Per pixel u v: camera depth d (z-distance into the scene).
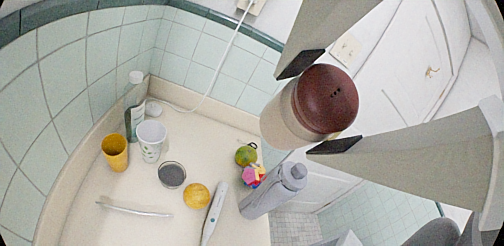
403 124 0.761
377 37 0.444
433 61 0.457
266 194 0.321
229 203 0.412
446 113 0.559
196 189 0.363
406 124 0.756
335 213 1.340
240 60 0.518
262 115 0.160
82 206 0.181
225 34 0.460
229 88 0.582
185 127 0.546
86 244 0.129
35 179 0.066
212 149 0.535
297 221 1.378
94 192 0.226
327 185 1.117
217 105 0.613
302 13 0.054
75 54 0.136
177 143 0.478
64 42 0.099
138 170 0.343
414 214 0.591
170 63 0.507
